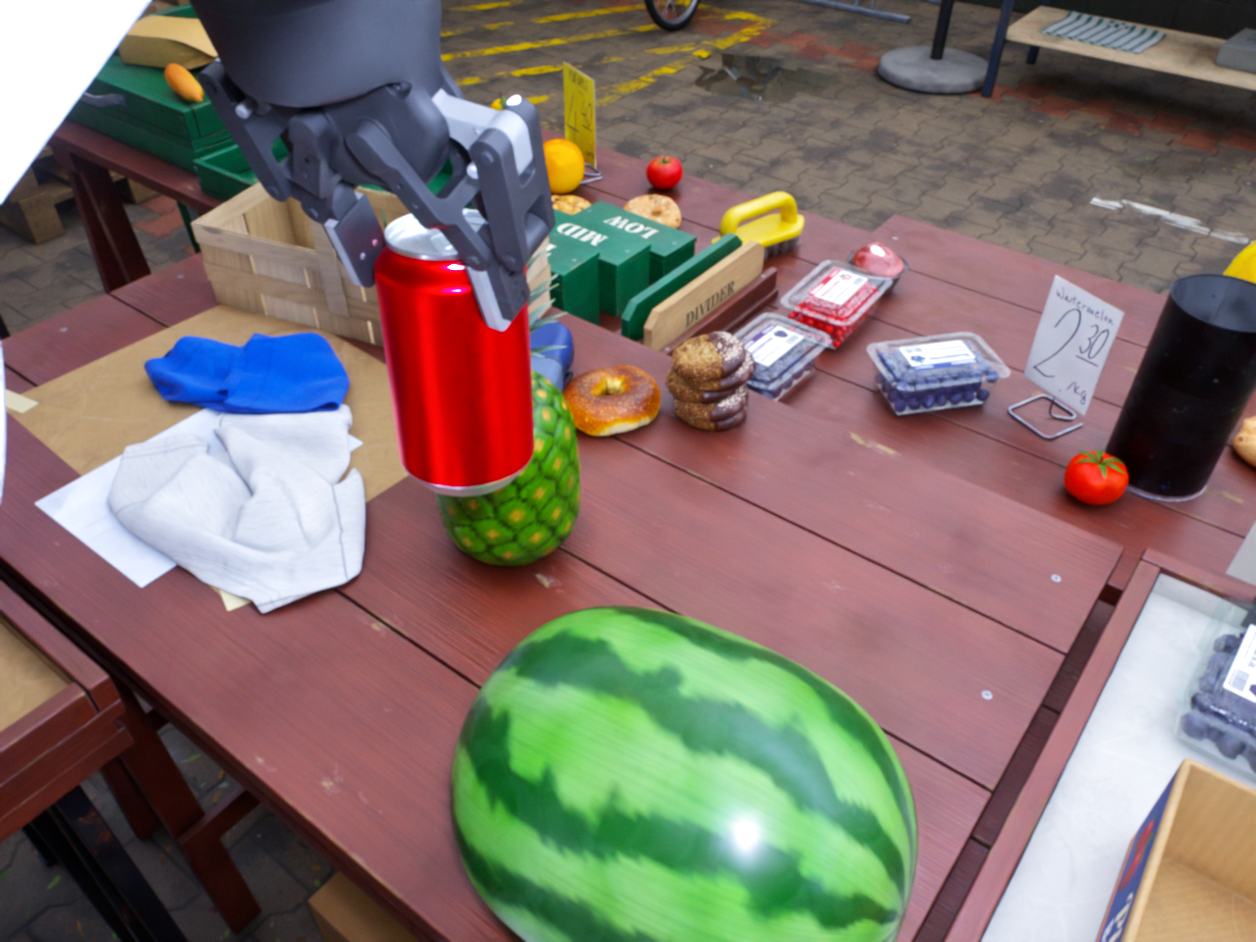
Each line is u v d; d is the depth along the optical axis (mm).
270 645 769
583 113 1575
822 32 4769
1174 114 3997
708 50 4564
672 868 455
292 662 757
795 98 4112
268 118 389
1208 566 921
